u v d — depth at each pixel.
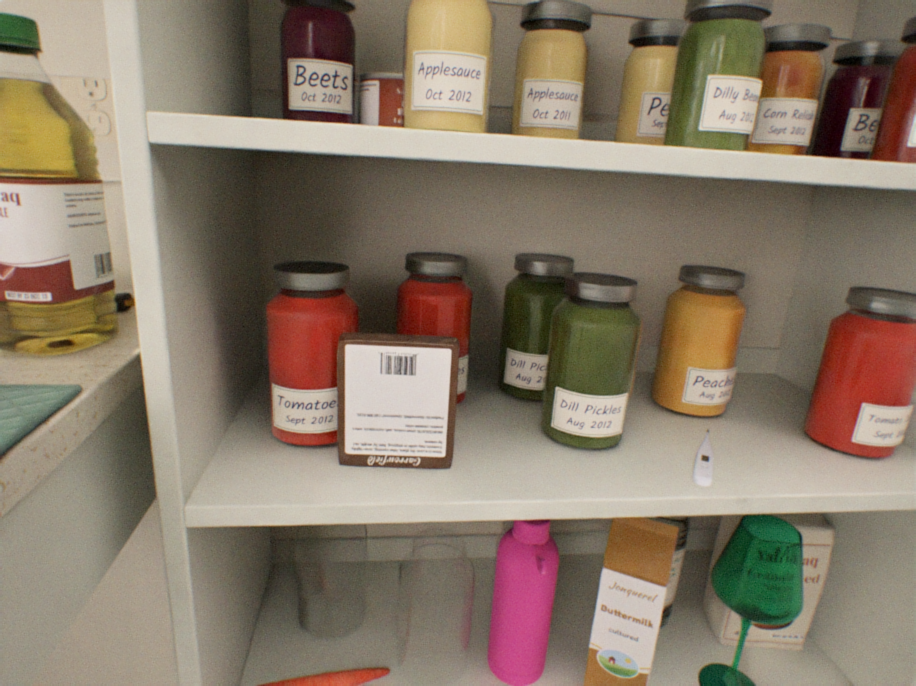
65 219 0.468
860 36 0.722
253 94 0.678
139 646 0.892
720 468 0.573
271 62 0.666
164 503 0.456
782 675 0.720
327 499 0.482
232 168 0.592
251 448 0.557
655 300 0.821
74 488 0.425
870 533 0.694
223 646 0.591
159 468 0.447
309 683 0.641
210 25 0.506
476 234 0.759
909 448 0.642
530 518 0.503
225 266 0.573
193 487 0.485
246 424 0.605
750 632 0.750
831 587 0.752
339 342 0.499
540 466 0.556
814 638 0.779
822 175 0.440
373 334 0.520
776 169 0.434
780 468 0.580
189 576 0.480
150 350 0.418
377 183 0.721
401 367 0.506
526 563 0.630
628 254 0.791
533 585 0.635
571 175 0.748
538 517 0.503
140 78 0.365
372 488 0.502
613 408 0.575
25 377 0.442
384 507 0.482
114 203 0.695
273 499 0.477
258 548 0.763
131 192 0.384
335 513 0.478
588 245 0.781
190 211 0.464
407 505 0.484
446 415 0.522
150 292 0.406
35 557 0.377
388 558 0.886
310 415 0.547
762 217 0.803
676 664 0.728
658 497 0.515
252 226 0.691
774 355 0.860
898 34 0.668
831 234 0.765
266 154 0.696
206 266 0.510
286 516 0.473
